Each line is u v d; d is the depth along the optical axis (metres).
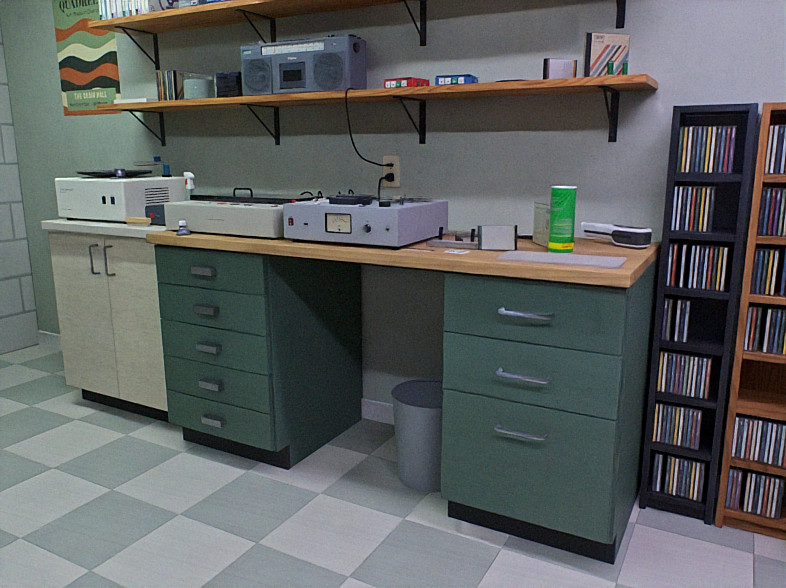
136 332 2.484
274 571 1.679
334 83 2.207
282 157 2.603
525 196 2.148
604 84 1.743
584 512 1.637
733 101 1.809
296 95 2.228
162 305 2.259
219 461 2.278
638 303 1.618
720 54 1.803
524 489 1.707
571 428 1.612
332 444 2.405
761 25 1.745
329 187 2.520
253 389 2.121
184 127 2.830
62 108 3.200
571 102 2.021
